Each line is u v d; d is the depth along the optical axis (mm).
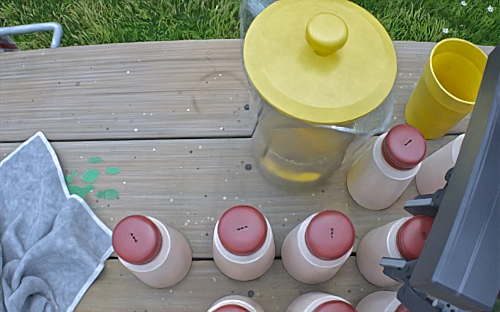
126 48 516
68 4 1509
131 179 455
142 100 490
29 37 1396
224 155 466
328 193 451
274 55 286
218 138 481
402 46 521
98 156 464
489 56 197
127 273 418
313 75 280
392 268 324
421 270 160
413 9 1508
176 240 373
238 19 1476
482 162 158
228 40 520
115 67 506
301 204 447
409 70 508
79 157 464
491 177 156
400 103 491
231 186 453
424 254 166
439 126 436
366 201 430
